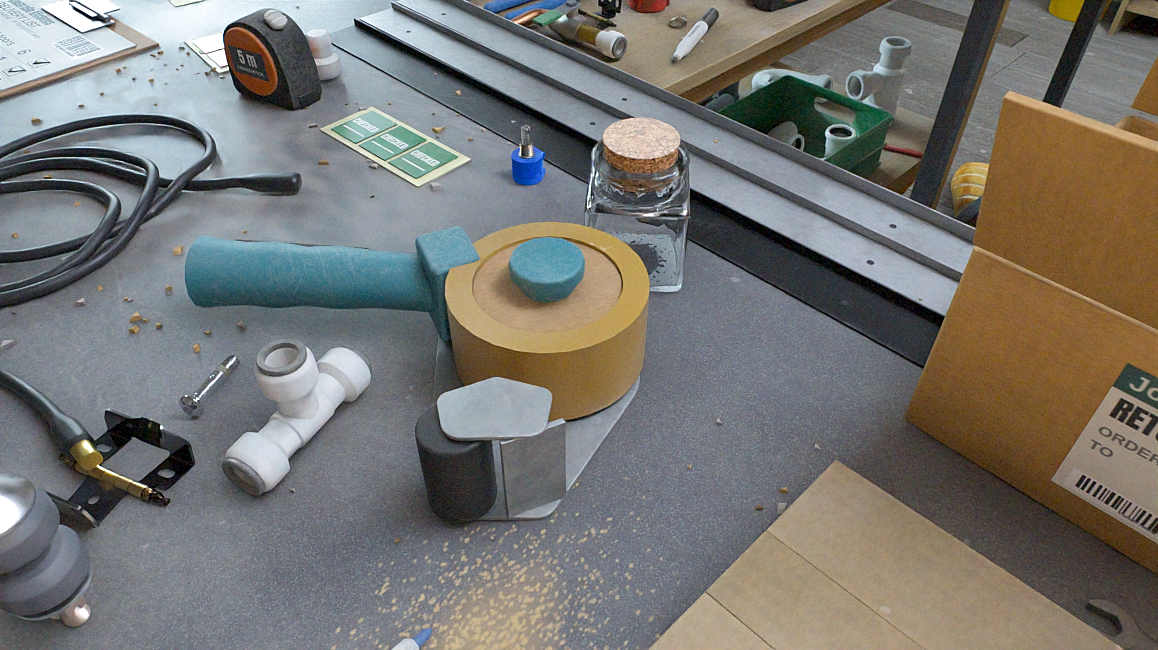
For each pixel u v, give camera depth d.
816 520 0.328
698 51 0.915
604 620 0.337
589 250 0.436
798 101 1.659
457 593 0.346
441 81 0.692
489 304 0.404
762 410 0.421
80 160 0.588
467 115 0.649
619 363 0.401
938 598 0.303
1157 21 2.751
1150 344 0.307
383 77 0.702
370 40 0.754
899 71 1.644
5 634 0.333
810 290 0.489
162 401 0.427
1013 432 0.370
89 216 0.550
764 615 0.298
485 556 0.359
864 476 0.390
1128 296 0.298
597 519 0.373
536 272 0.395
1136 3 2.608
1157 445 0.323
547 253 0.406
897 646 0.289
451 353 0.448
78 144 0.620
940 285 0.492
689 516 0.374
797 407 0.423
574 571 0.354
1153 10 2.566
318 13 0.805
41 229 0.540
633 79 0.679
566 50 0.723
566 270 0.396
